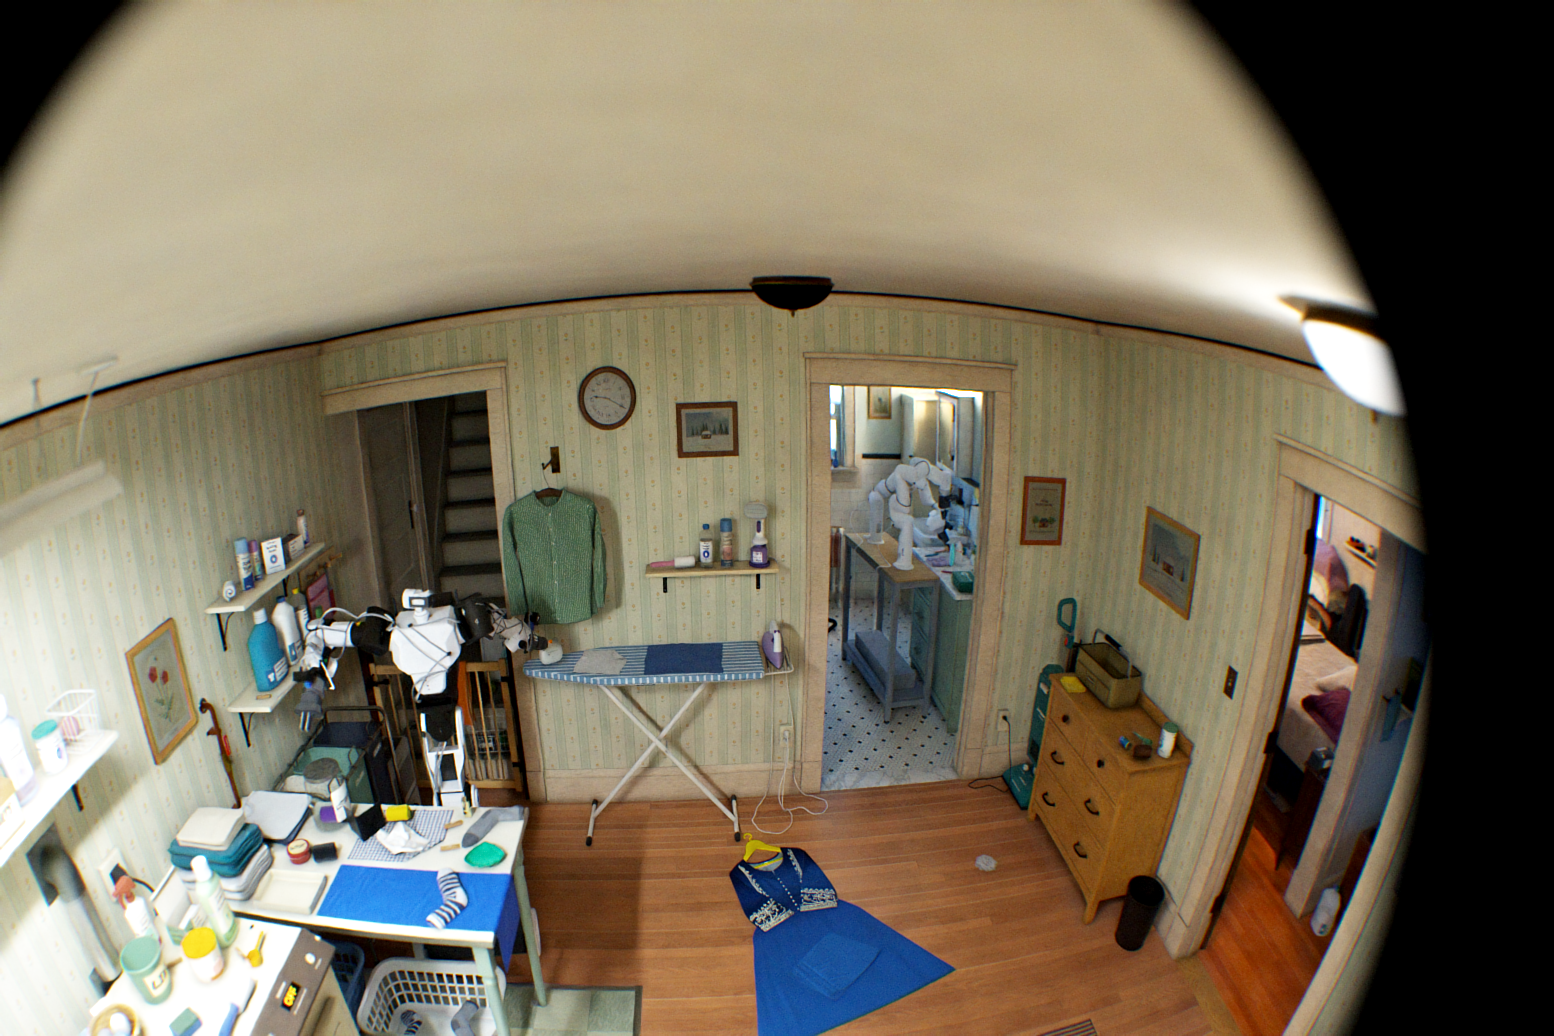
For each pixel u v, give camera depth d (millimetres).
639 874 3619
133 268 437
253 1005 1599
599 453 3538
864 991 2810
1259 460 1980
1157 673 2903
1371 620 1959
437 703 2866
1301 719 2913
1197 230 446
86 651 1716
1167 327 2208
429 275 1234
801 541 3660
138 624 2007
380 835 2398
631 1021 2785
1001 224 715
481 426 5689
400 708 4446
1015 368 3256
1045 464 3454
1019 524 3576
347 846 2386
